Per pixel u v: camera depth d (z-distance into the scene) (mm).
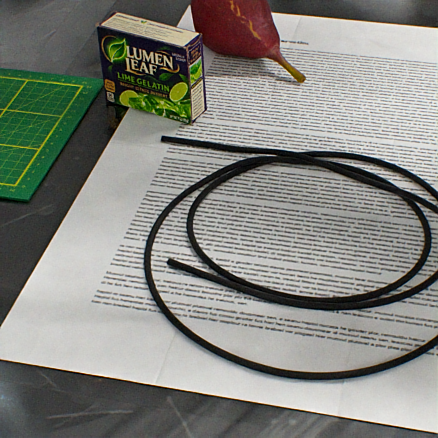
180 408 631
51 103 902
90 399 638
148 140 858
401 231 759
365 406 628
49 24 1023
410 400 632
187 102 860
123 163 832
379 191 798
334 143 850
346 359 659
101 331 683
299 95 909
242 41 929
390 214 775
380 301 694
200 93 869
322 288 712
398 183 806
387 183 798
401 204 785
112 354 666
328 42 983
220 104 900
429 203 768
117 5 1052
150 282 712
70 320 691
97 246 751
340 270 726
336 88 918
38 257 744
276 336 676
